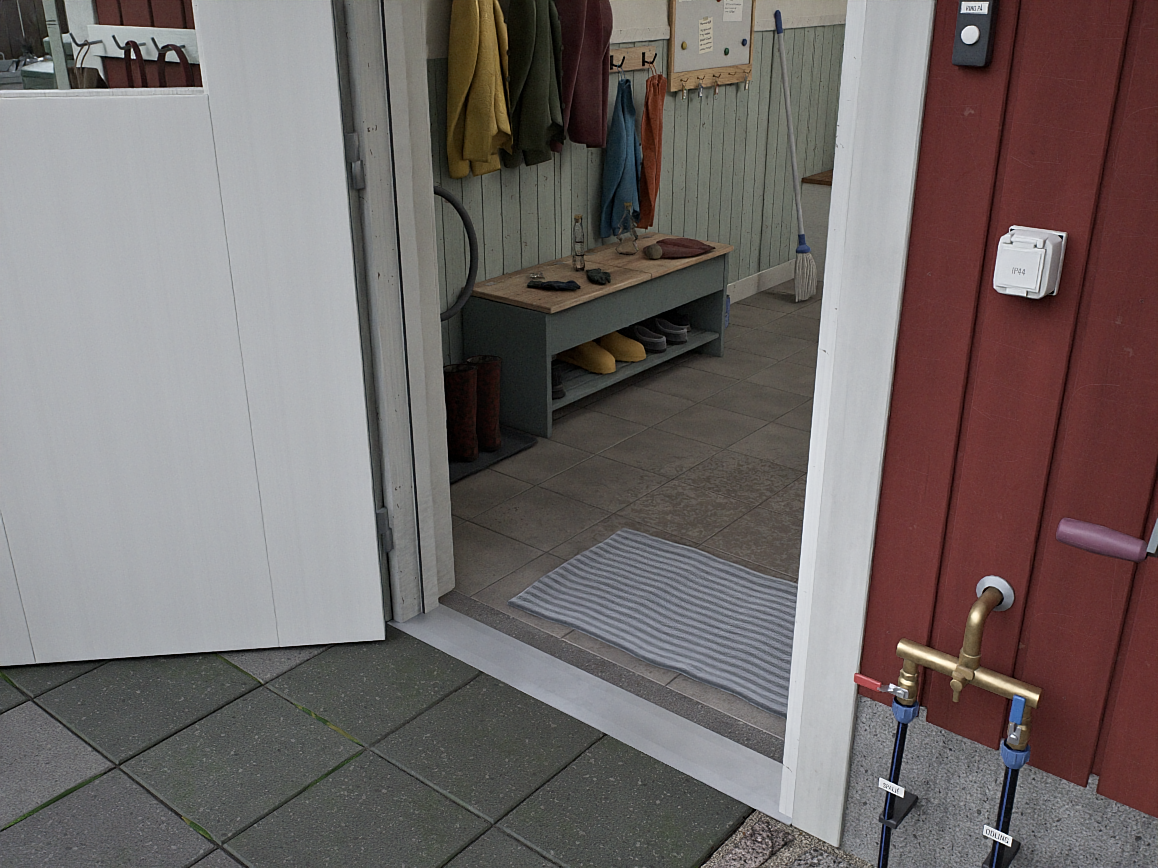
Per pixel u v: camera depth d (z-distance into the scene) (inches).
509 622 105.82
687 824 80.74
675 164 181.23
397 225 92.12
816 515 71.48
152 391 90.50
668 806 82.48
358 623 101.20
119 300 87.33
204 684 96.80
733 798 83.25
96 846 79.09
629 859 77.59
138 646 99.47
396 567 103.09
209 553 96.74
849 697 73.52
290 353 90.61
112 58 106.69
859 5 59.57
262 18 80.64
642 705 93.46
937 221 60.29
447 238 145.15
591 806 82.51
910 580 68.29
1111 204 54.51
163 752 88.53
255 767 86.81
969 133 57.77
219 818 81.63
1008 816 65.17
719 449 143.39
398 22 86.91
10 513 93.15
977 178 58.22
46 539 94.44
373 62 86.61
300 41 81.54
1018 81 55.55
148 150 83.25
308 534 97.13
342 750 88.63
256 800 83.37
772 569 114.91
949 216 59.78
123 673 98.41
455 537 121.55
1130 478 57.99
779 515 126.03
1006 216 57.87
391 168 90.54
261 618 99.83
